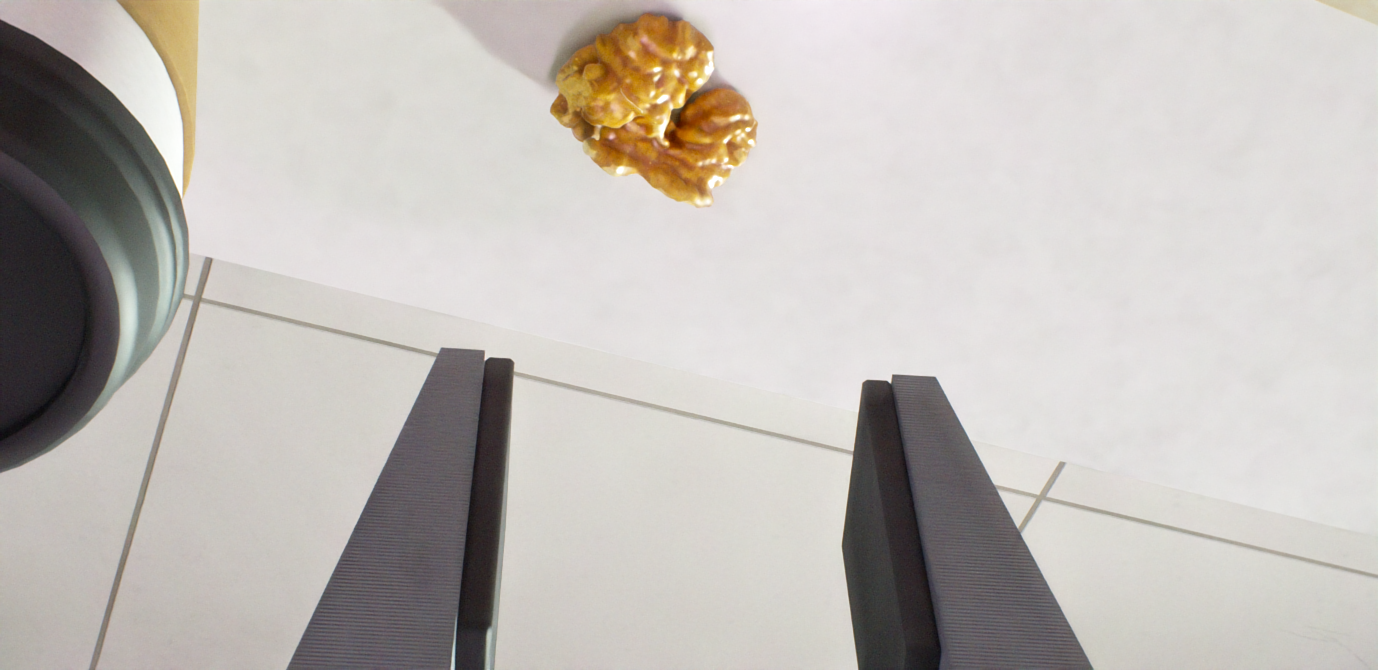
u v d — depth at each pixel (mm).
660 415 1723
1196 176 408
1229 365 437
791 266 420
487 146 403
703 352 433
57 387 292
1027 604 147
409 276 421
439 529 149
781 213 413
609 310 427
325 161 404
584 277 422
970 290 424
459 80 394
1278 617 1872
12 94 270
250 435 1732
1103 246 418
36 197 272
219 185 407
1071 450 450
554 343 1677
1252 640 1889
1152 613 1867
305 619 1861
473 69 392
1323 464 454
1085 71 394
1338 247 419
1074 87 396
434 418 161
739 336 431
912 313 428
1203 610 1865
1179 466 454
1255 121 401
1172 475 455
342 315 1658
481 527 151
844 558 175
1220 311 428
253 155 403
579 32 388
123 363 289
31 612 1852
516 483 1766
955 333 431
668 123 394
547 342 1676
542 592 1844
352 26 387
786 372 437
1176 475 455
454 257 418
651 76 384
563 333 430
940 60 392
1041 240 417
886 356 434
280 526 1793
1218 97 398
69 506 1777
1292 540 1815
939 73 394
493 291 423
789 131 401
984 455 1753
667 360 435
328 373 1693
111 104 278
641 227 414
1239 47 391
